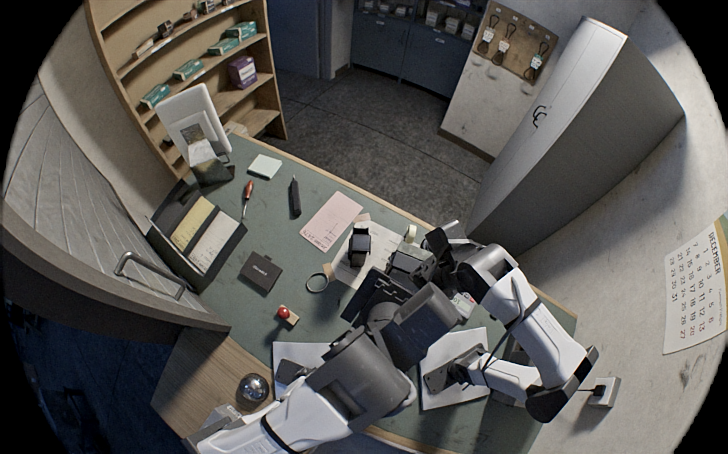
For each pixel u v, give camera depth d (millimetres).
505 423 540
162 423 982
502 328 672
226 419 226
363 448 499
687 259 209
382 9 1852
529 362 490
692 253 188
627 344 376
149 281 362
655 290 335
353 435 515
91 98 419
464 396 568
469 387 580
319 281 687
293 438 156
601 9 406
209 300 623
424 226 786
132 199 1060
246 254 694
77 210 206
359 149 2120
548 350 234
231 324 606
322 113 2290
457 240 384
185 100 472
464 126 2063
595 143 645
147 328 414
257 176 808
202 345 566
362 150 2118
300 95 2406
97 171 570
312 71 2484
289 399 171
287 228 741
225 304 627
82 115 412
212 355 560
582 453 273
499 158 1756
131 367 1109
